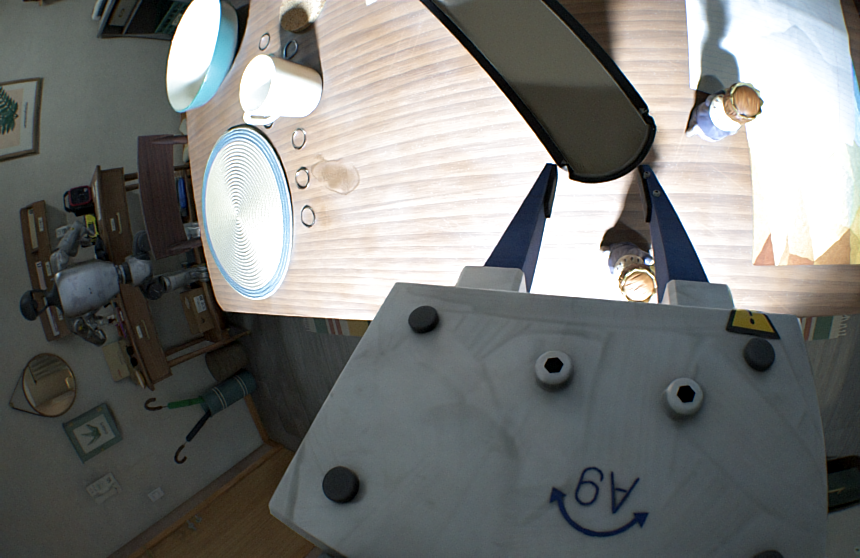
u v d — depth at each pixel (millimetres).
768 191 216
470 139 342
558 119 100
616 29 240
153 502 1407
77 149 1105
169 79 469
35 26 529
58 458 893
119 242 1213
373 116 383
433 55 328
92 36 956
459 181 361
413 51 336
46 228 952
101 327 1326
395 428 51
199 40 465
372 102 378
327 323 1621
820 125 162
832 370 646
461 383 54
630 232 298
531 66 98
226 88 493
